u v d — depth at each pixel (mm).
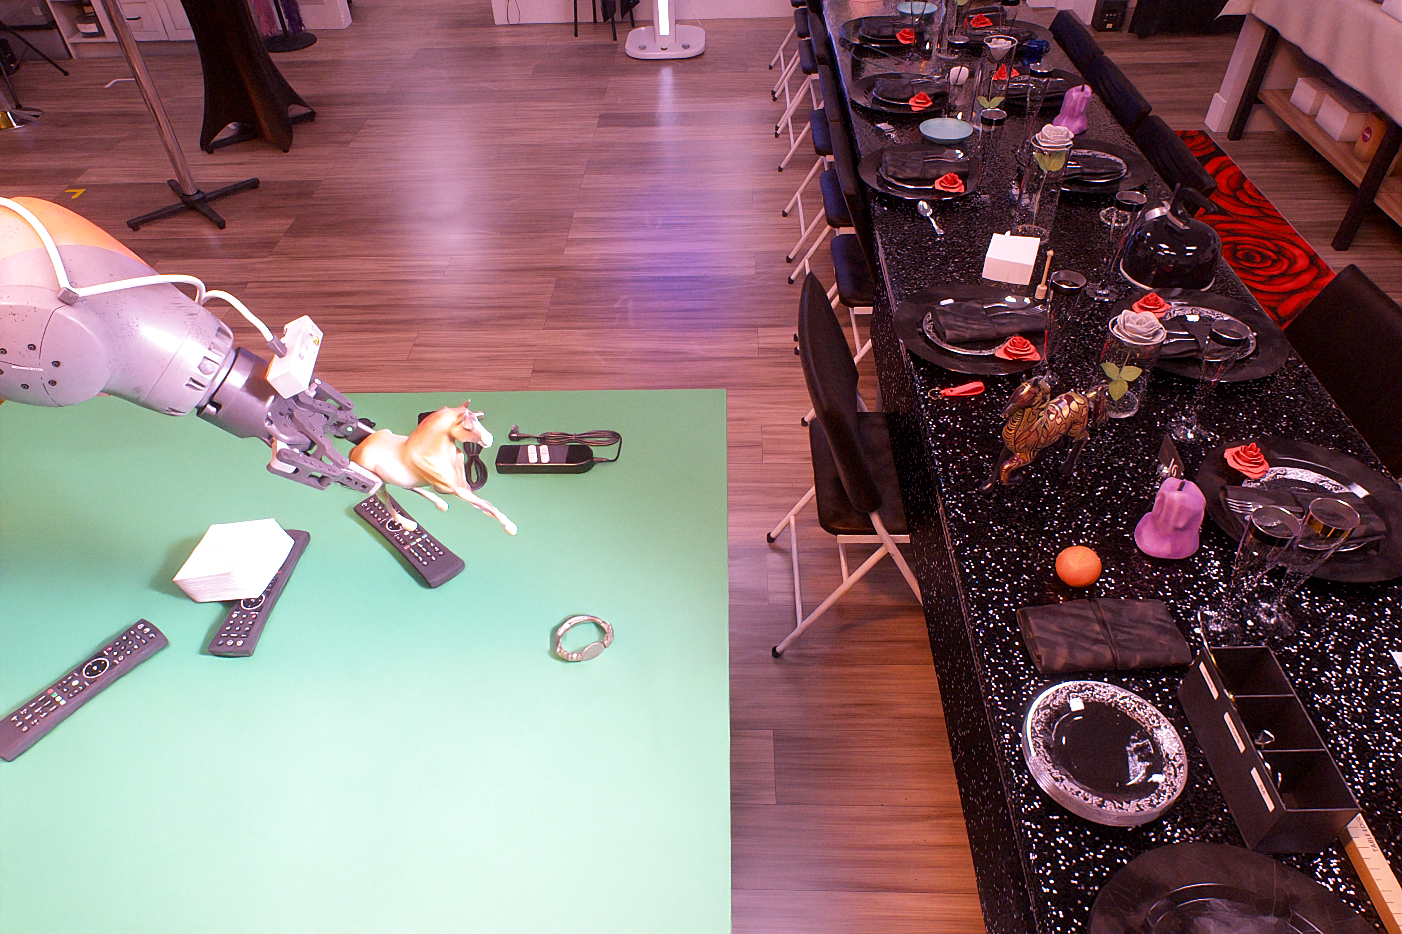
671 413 1564
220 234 3927
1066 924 1046
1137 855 1101
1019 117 2702
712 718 1127
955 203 2326
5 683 1202
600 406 1585
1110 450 1628
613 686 1166
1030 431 1450
